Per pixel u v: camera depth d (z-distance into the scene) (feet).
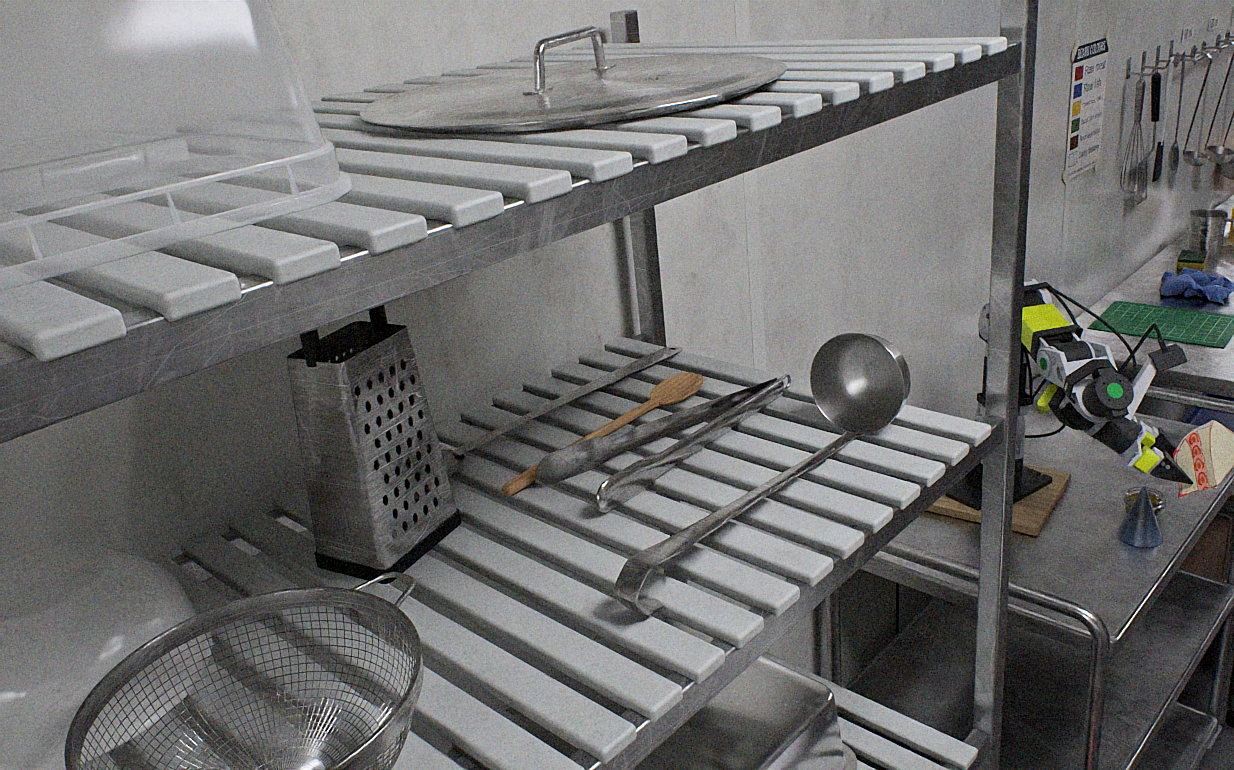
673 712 2.318
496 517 3.080
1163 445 5.226
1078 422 5.162
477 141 2.125
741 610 2.543
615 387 3.891
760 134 2.140
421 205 1.651
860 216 5.822
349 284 1.495
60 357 1.221
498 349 4.036
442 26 3.563
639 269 4.346
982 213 6.964
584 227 1.820
